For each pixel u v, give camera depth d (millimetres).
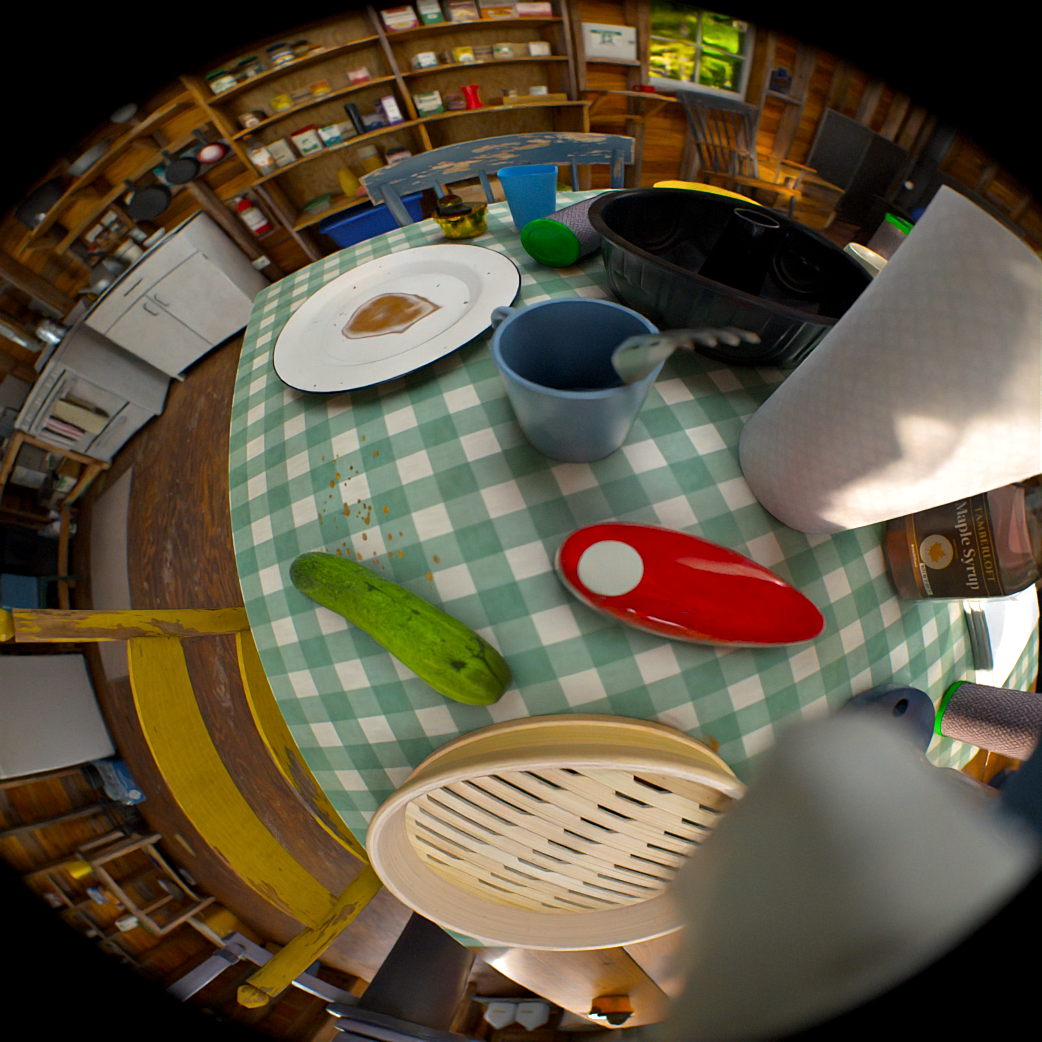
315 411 269
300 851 824
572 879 156
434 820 177
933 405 65
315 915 107
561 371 219
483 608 222
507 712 207
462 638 183
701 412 232
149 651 167
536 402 153
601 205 175
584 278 271
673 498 222
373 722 213
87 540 1324
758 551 209
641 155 963
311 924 94
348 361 272
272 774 914
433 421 251
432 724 209
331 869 797
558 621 215
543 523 228
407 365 243
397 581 231
